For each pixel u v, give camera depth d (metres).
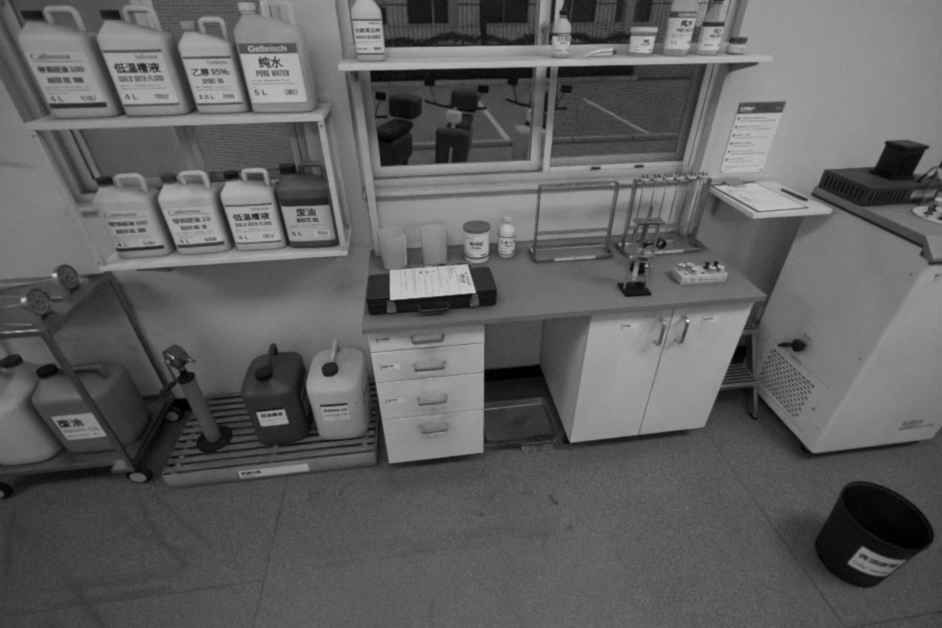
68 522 1.903
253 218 1.702
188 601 1.652
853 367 1.851
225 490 2.025
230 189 1.652
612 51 1.603
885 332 1.713
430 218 2.022
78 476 2.087
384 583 1.700
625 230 1.998
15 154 1.670
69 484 2.052
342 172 1.862
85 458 1.984
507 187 1.961
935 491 2.009
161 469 2.116
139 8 1.366
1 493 1.963
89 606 1.639
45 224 1.817
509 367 2.562
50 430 1.968
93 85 1.411
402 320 1.614
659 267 1.925
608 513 1.928
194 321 2.143
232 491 2.020
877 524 1.743
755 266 2.415
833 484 2.039
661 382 1.979
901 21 1.835
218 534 1.858
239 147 1.807
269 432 2.040
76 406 1.864
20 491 2.024
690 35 1.585
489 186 1.964
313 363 2.075
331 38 1.606
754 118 1.969
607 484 2.043
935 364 1.849
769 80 1.892
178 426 2.329
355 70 1.459
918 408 2.002
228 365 2.305
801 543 1.819
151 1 1.523
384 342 1.661
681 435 2.270
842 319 1.882
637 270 1.751
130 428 2.025
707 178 1.897
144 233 1.679
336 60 1.644
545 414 2.385
